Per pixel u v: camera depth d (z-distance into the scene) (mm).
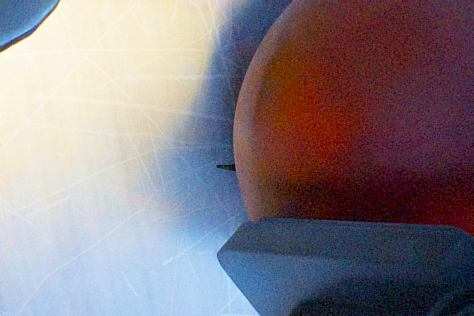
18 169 163
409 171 134
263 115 148
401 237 118
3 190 163
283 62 147
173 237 175
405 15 141
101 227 170
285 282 135
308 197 142
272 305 143
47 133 164
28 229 166
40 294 168
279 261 132
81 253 170
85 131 166
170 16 167
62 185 166
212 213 176
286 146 143
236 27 171
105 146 167
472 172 133
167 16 166
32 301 168
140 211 172
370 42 140
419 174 134
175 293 177
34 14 118
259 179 149
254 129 149
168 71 168
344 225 130
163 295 176
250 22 172
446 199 134
